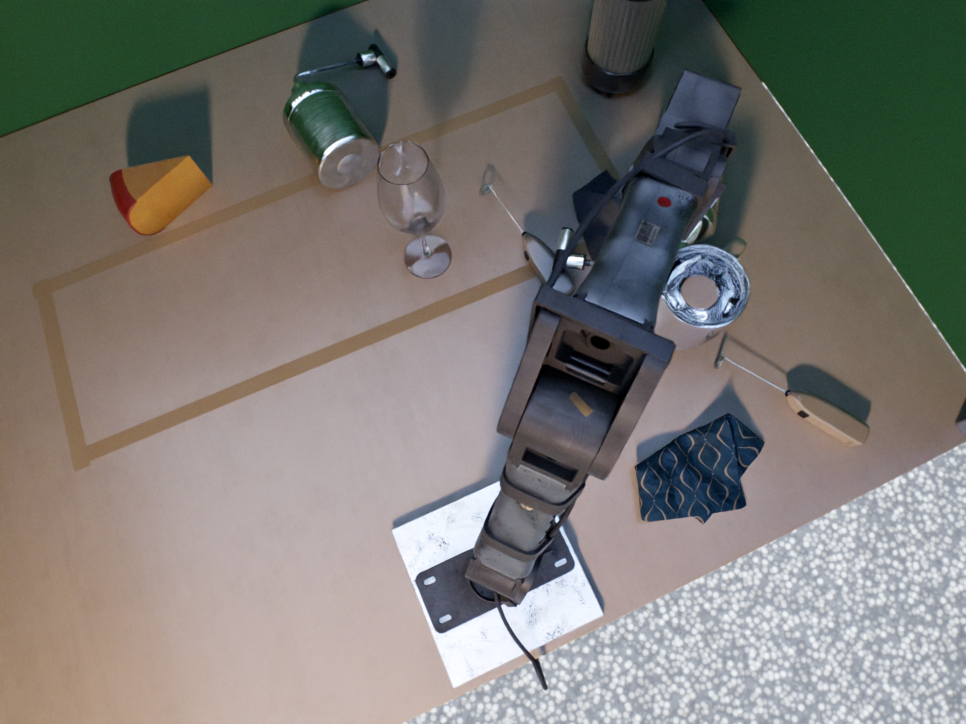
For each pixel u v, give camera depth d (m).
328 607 0.750
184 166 0.861
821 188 0.907
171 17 0.912
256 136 0.952
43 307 0.874
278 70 0.989
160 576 0.763
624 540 0.766
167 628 0.745
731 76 0.969
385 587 0.755
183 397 0.831
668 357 0.376
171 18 0.914
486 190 0.910
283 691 0.723
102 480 0.800
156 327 0.862
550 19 1.009
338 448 0.807
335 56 0.995
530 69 0.980
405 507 0.783
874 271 0.867
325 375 0.836
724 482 0.782
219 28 0.962
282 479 0.796
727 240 0.885
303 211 0.911
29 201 0.927
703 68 0.975
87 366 0.847
